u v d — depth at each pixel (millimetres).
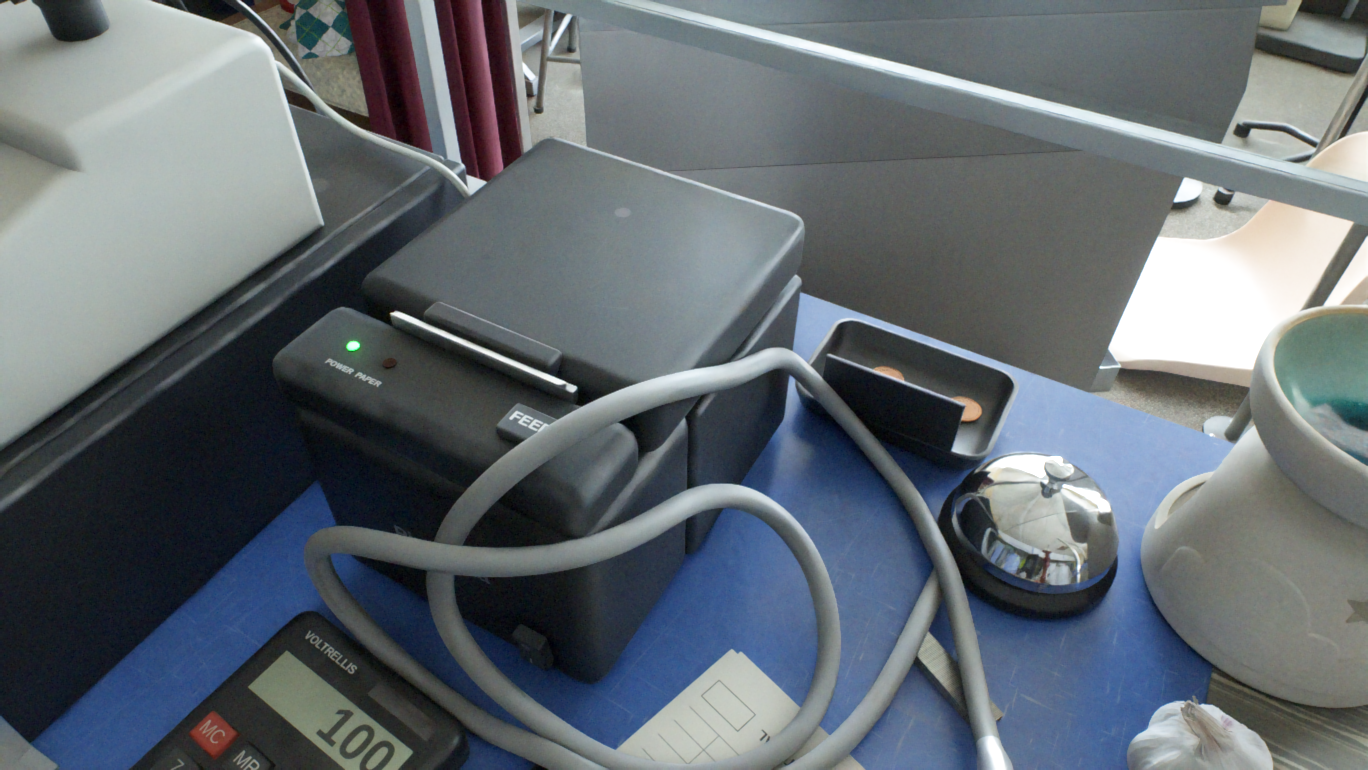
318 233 460
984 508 440
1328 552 374
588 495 320
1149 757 367
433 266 395
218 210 403
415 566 324
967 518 446
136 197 368
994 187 1369
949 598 426
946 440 486
